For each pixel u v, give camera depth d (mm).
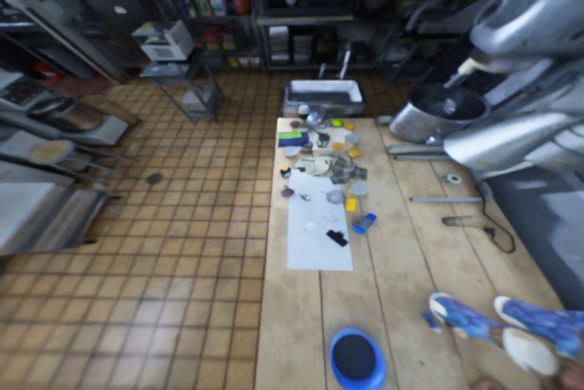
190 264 1404
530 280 643
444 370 526
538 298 615
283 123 1120
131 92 2714
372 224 728
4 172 1318
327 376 524
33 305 1279
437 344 557
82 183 1835
